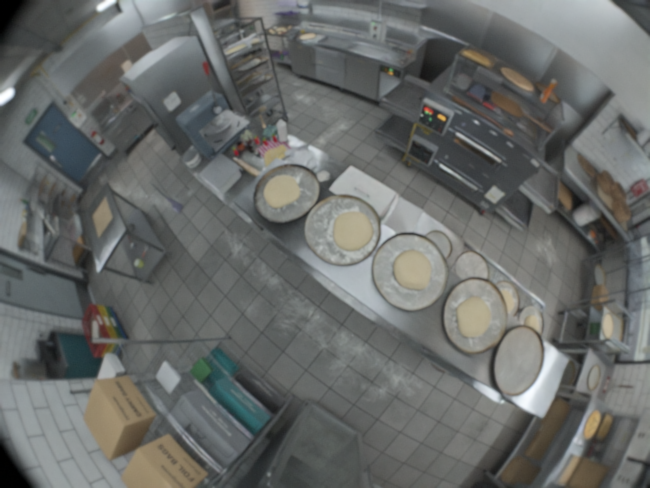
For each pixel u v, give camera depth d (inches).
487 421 64.01
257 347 80.61
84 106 82.73
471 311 34.75
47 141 105.44
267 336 82.34
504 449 56.47
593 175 67.48
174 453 20.48
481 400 68.29
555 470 25.92
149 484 12.97
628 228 56.84
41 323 36.70
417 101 88.32
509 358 32.18
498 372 31.43
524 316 48.68
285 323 84.30
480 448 58.97
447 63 98.69
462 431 63.71
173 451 20.72
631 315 40.62
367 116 125.81
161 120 60.65
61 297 59.89
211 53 58.57
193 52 53.24
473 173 83.26
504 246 93.30
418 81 90.27
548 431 47.25
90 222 65.21
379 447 64.08
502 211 91.02
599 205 63.26
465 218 99.13
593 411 31.15
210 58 59.83
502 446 57.38
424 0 72.13
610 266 72.14
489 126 61.83
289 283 90.35
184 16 41.13
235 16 141.87
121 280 90.65
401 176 108.30
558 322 76.75
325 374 76.69
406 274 37.81
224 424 35.41
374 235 42.30
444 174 94.48
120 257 95.90
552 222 97.28
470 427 63.98
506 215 90.21
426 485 54.35
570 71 52.08
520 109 60.31
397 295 38.07
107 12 49.74
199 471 20.48
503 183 75.35
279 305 87.02
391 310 37.27
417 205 102.08
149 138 133.96
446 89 64.80
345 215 42.67
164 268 93.28
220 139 71.02
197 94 66.95
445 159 88.36
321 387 74.74
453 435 63.47
